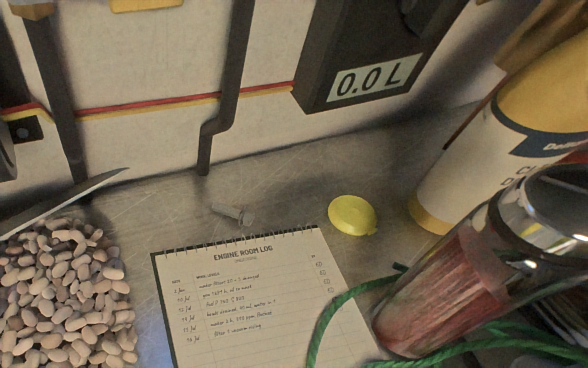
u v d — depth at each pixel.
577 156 0.443
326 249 0.393
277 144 0.488
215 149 0.457
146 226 0.404
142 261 0.383
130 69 0.329
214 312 0.350
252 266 0.377
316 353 0.331
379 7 0.318
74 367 0.255
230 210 0.407
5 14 0.271
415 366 0.336
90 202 0.415
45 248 0.266
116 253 0.273
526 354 0.362
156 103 0.354
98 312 0.236
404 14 0.333
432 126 0.510
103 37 0.301
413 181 0.460
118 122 0.366
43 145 0.360
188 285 0.362
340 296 0.361
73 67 0.311
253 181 0.445
